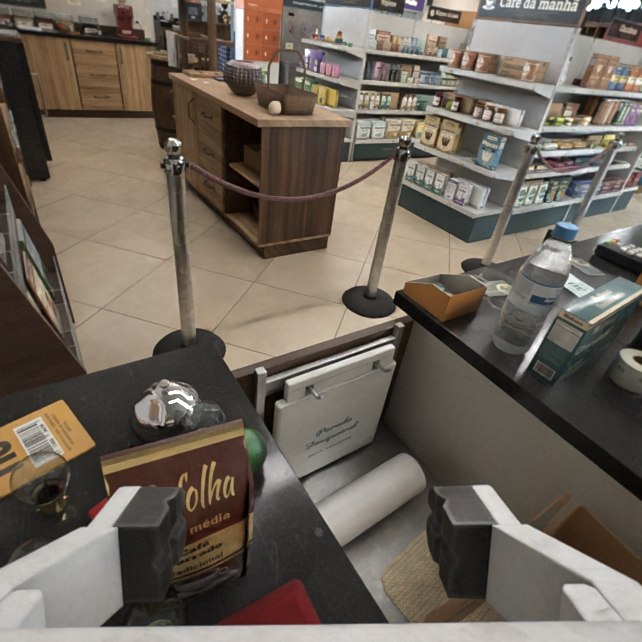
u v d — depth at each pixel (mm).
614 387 651
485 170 3176
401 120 5246
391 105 5109
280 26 6193
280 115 2376
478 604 625
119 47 5046
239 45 6144
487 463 722
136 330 2029
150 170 3961
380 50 4639
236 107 2413
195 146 3201
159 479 269
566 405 604
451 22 5327
